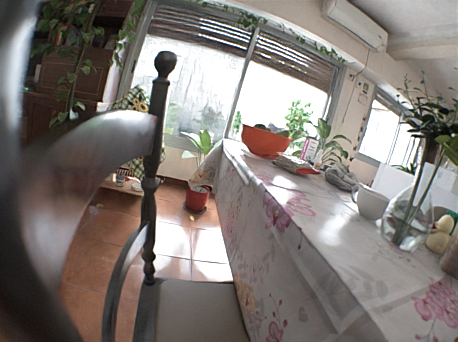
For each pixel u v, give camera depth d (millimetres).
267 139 811
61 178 82
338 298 181
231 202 679
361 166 2687
